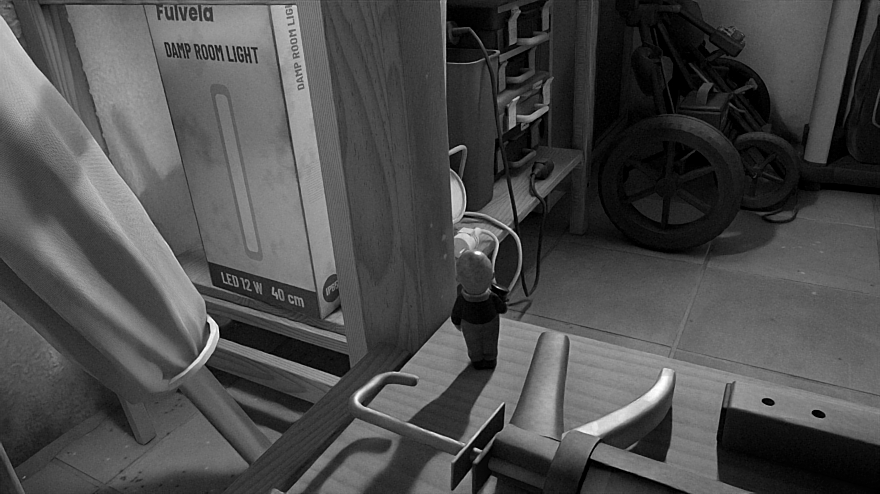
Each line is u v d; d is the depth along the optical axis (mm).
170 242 1121
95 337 591
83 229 576
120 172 1014
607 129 2108
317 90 639
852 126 1635
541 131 1556
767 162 1538
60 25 843
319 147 669
